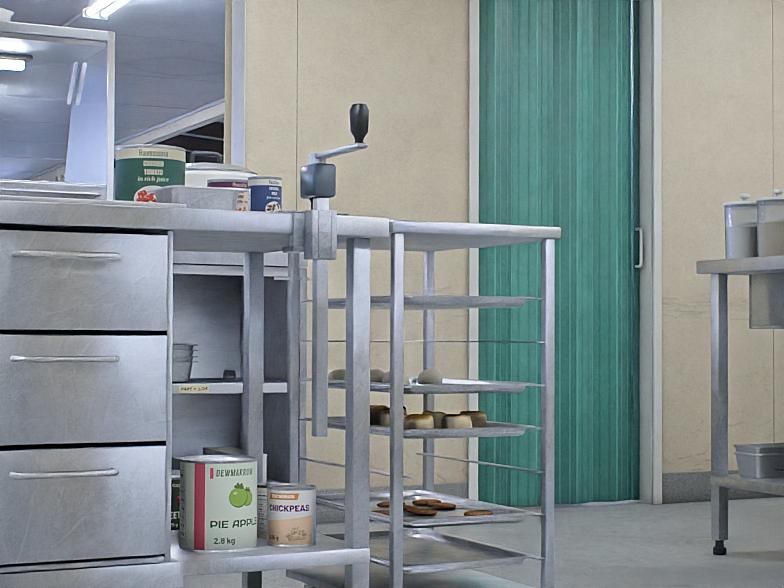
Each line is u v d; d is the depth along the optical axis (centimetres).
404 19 544.4
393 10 542.4
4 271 262.8
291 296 347.9
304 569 345.9
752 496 612.4
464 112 555.0
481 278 564.0
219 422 507.1
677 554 453.3
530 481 570.7
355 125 269.5
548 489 315.3
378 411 347.2
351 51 534.3
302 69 525.4
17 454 263.1
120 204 274.6
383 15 540.5
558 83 582.9
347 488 296.8
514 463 570.1
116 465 271.1
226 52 533.2
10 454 262.5
